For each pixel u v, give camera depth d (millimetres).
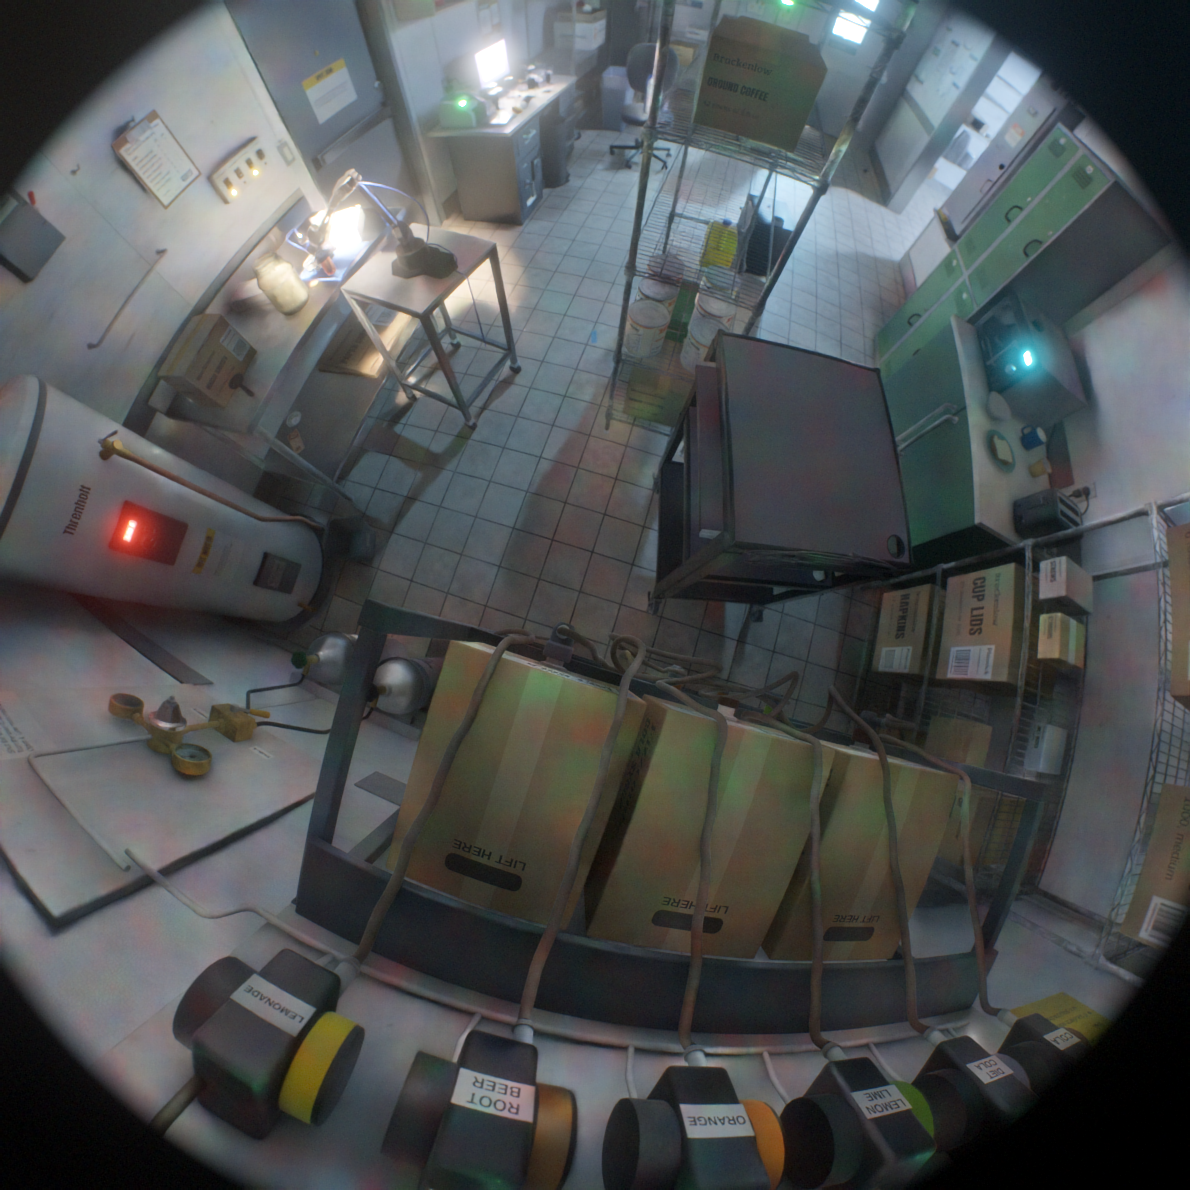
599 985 323
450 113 1563
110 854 246
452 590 1920
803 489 913
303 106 990
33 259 393
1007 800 862
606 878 508
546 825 512
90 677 579
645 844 508
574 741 533
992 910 354
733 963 332
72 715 418
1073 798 734
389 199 1892
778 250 2086
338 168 1414
